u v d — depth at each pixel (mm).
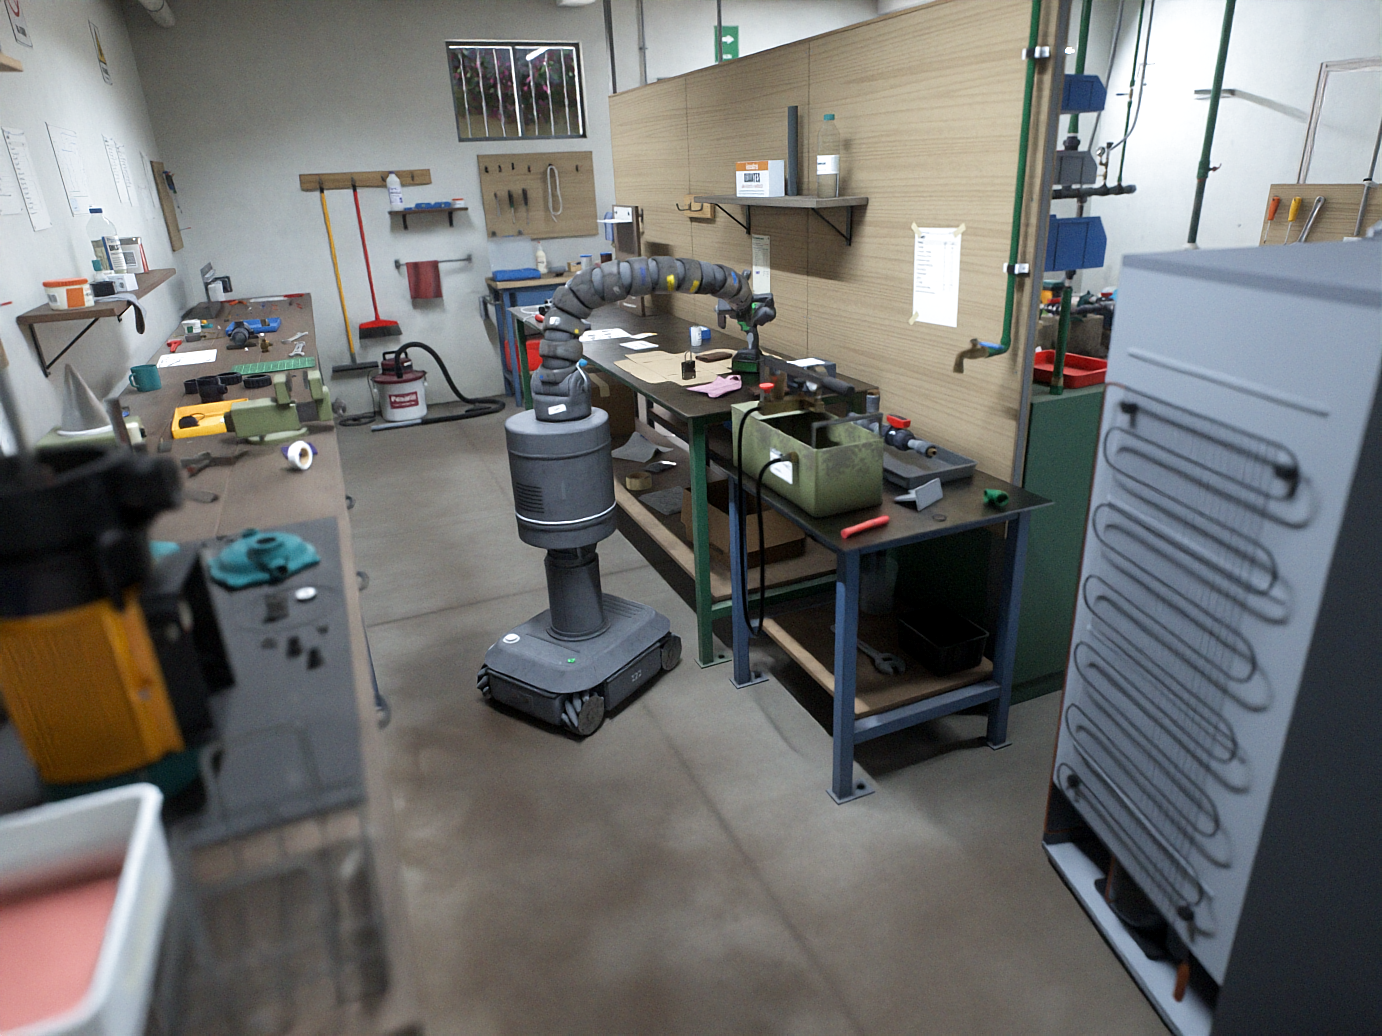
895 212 2449
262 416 2172
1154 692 1508
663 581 3391
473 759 2404
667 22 5994
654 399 2764
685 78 3556
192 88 5076
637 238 3984
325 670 1145
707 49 6159
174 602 835
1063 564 2402
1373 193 3617
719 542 2948
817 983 1704
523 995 1706
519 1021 1654
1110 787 1625
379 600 3341
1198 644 1349
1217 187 6839
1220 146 6757
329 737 1006
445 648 2978
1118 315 1509
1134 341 1473
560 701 2451
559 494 2358
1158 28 7050
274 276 5559
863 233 2609
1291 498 1175
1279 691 1228
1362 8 5714
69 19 3497
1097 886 1833
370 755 978
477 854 2066
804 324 3031
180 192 5218
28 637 796
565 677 2441
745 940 1805
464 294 6055
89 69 3684
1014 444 2183
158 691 858
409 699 2695
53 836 765
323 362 5841
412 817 2196
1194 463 1319
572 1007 1677
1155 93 7178
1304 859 1325
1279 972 1416
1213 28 6639
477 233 5957
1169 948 1658
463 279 6020
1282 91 6265
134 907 688
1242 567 1276
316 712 1055
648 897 1923
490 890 1961
